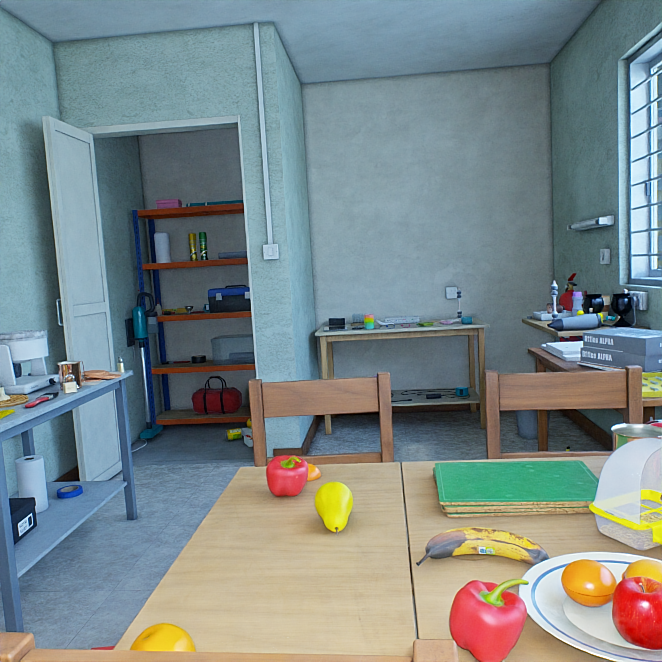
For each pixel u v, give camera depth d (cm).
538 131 467.5
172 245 500.5
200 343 507.6
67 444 362.1
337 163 482.4
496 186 474.5
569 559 84.8
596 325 311.3
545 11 363.6
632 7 311.6
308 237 477.9
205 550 98.8
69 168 344.0
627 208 341.1
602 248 370.1
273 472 117.7
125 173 464.4
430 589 82.9
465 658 68.1
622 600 67.9
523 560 87.7
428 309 489.2
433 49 417.4
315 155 483.2
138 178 489.2
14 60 327.2
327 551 95.9
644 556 88.5
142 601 230.1
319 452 404.2
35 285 336.7
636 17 307.5
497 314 485.1
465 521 103.9
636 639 66.8
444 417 476.2
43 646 205.1
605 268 366.8
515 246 478.3
